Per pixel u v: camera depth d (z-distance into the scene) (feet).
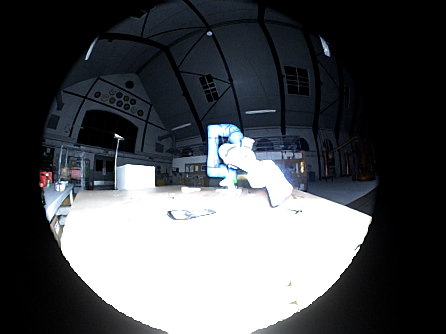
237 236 0.685
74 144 6.192
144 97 24.275
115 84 12.569
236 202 1.751
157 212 1.166
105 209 0.772
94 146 11.442
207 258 0.420
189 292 0.169
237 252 0.481
